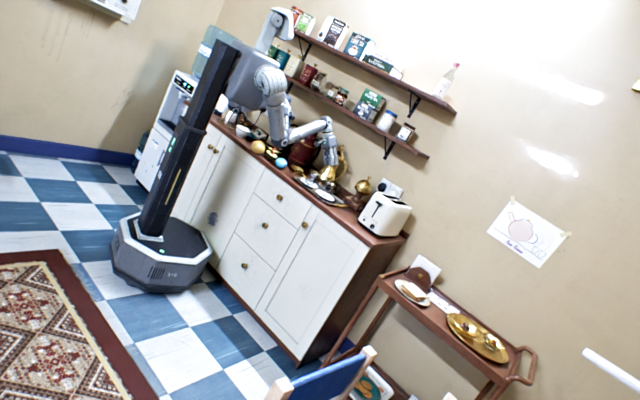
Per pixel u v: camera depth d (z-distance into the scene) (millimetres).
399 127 2255
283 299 2114
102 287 1909
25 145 2622
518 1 1934
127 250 1930
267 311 2172
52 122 2674
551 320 1814
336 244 1944
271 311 2157
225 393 1712
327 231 1975
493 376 1498
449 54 2111
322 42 2326
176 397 1576
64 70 2553
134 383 1535
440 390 2079
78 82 2653
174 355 1758
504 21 1965
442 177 2111
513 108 1930
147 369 1624
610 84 1722
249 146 2309
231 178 2359
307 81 2464
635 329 1650
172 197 1958
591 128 1754
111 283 1963
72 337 1583
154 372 1630
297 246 2064
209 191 2462
